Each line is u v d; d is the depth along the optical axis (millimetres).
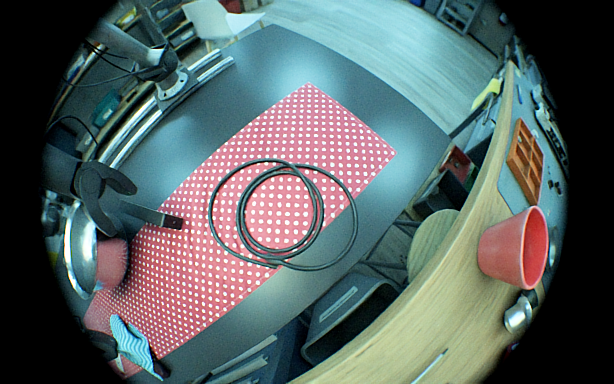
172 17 1310
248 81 437
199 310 286
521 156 226
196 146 387
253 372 365
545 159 233
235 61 469
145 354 216
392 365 161
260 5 2024
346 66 443
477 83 1477
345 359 172
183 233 331
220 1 1528
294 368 400
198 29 945
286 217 335
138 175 375
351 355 173
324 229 328
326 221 331
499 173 231
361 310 913
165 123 416
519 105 285
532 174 211
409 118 390
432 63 1533
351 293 665
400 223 783
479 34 1738
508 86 310
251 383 269
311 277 305
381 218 329
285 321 282
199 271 309
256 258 316
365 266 1024
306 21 1776
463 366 137
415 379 147
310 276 305
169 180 366
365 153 365
